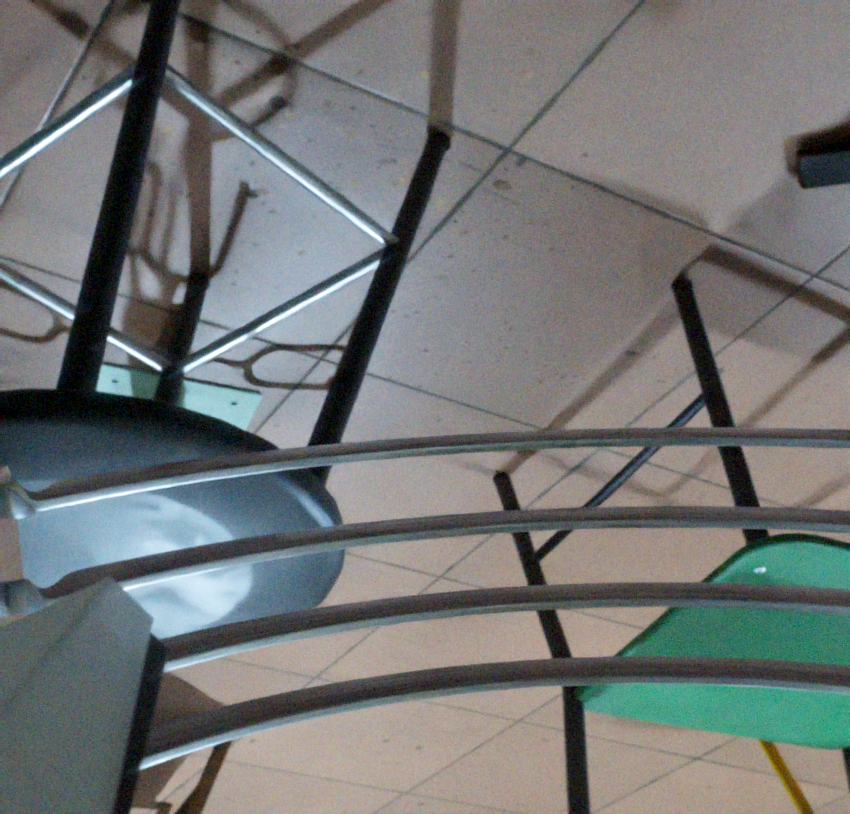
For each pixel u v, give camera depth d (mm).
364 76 1196
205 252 1365
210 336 1468
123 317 1438
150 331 1458
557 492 1733
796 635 1248
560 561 1870
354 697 138
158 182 1288
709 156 1285
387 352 1500
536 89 1214
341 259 1380
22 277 1091
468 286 1418
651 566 1890
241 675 2112
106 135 1240
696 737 2360
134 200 818
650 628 1239
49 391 666
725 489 1741
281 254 1371
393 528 137
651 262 1399
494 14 1149
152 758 124
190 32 1153
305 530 137
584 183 1308
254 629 133
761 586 144
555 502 1752
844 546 1132
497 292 1427
